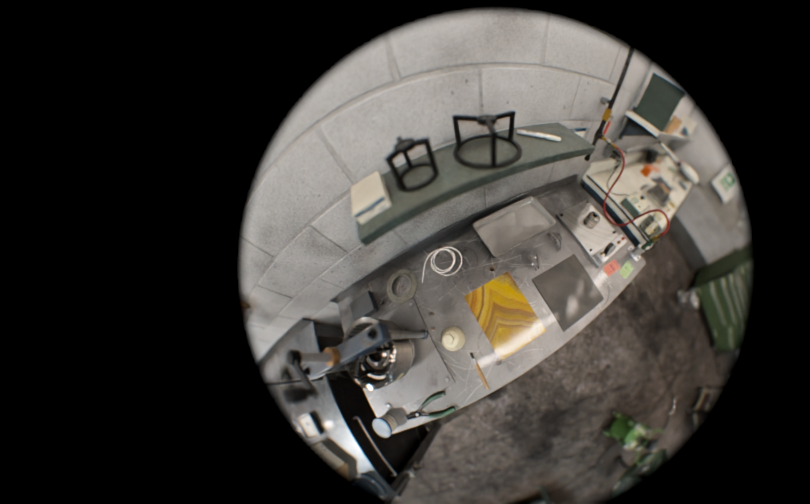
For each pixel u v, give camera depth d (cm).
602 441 98.5
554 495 72.0
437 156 37.7
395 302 63.8
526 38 17.9
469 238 76.4
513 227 78.8
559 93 37.3
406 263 71.4
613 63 25.8
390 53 12.3
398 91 20.9
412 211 31.7
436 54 16.9
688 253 174.4
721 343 97.6
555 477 84.6
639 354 132.6
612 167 101.8
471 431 109.3
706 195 110.6
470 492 77.1
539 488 78.6
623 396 116.7
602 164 90.6
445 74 22.2
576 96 39.9
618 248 70.8
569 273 70.4
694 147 93.4
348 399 57.5
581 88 36.8
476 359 57.7
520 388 126.2
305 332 54.9
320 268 43.7
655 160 106.8
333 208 33.2
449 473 87.5
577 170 87.5
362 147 26.8
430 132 34.2
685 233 169.0
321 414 38.9
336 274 51.7
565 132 45.6
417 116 28.5
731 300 83.3
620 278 70.3
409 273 68.7
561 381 127.7
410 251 69.2
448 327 59.8
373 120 23.3
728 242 96.7
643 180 101.0
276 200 17.9
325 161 22.7
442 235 73.5
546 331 61.8
